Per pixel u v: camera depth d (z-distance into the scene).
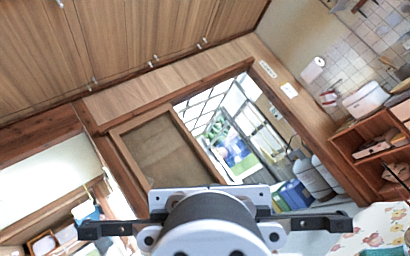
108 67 1.783
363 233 0.597
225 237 0.076
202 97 3.935
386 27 1.690
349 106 1.928
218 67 2.376
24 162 1.768
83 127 1.761
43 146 1.643
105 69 1.781
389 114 1.655
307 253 2.062
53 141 1.668
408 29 1.616
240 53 2.546
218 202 0.107
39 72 1.433
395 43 1.719
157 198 0.154
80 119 1.791
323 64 2.190
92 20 1.357
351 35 1.937
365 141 2.180
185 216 0.094
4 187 1.890
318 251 1.976
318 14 2.071
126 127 1.773
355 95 1.798
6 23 1.084
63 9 1.152
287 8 2.279
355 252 0.555
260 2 2.331
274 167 3.875
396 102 1.448
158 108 1.912
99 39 1.505
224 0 1.954
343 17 1.921
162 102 1.931
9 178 1.825
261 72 2.498
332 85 2.223
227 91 4.092
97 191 3.366
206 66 2.342
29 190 2.217
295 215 0.143
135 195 1.651
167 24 1.780
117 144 1.699
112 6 1.359
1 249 3.020
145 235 0.128
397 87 1.562
